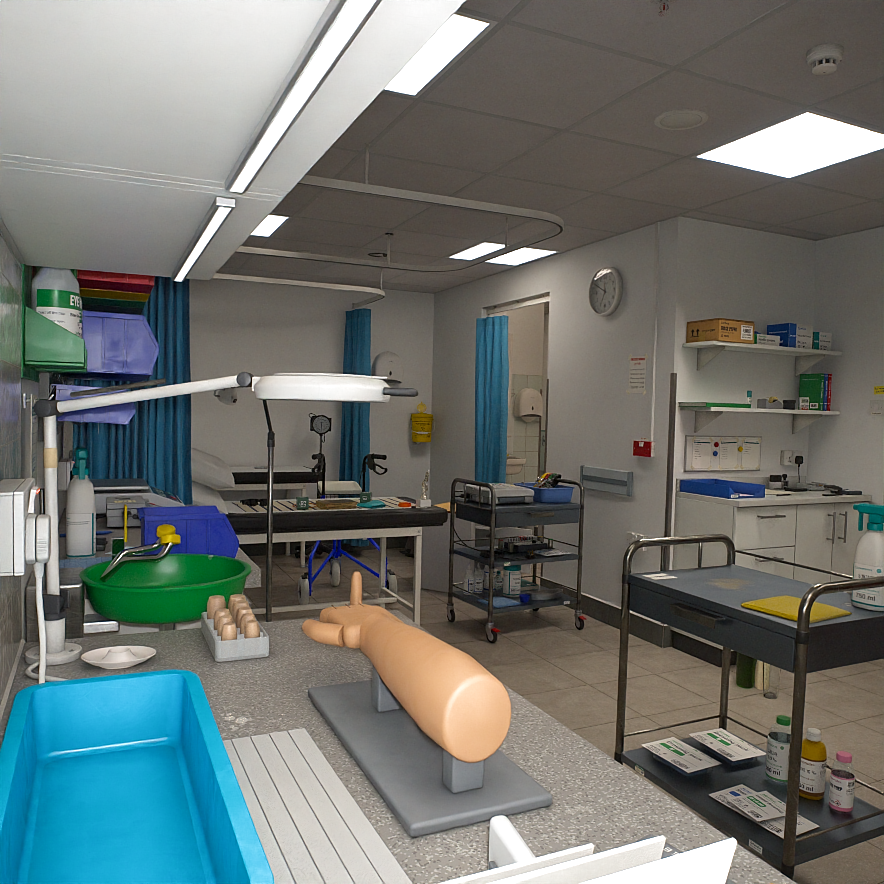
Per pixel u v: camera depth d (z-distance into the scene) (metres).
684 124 2.708
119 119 0.508
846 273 4.242
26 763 0.633
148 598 1.233
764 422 4.317
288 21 0.374
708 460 4.131
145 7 0.362
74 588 1.243
